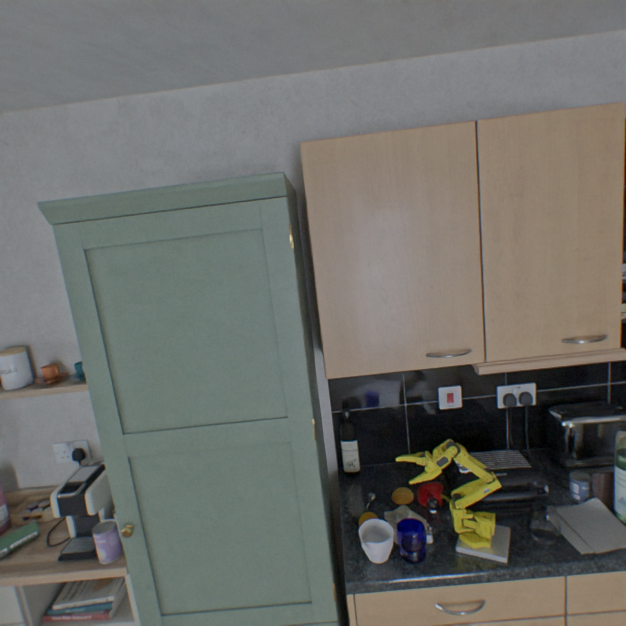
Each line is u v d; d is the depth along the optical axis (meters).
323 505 1.305
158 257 1.165
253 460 1.273
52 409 1.800
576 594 1.246
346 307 1.367
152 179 1.617
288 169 1.602
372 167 1.285
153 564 1.347
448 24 1.287
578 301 1.350
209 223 1.137
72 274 1.169
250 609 1.363
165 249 1.160
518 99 1.542
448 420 1.768
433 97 1.546
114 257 1.167
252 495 1.295
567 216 1.302
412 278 1.346
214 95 1.557
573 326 1.366
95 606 1.524
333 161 1.284
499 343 1.381
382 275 1.346
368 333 1.382
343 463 1.813
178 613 1.376
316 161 1.285
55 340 1.743
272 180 1.083
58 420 1.809
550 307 1.356
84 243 1.153
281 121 1.570
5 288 1.706
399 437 1.786
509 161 1.275
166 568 1.349
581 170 1.277
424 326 1.374
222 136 1.584
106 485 1.555
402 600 1.260
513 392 1.727
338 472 1.791
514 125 1.256
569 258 1.326
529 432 1.772
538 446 1.783
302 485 1.277
